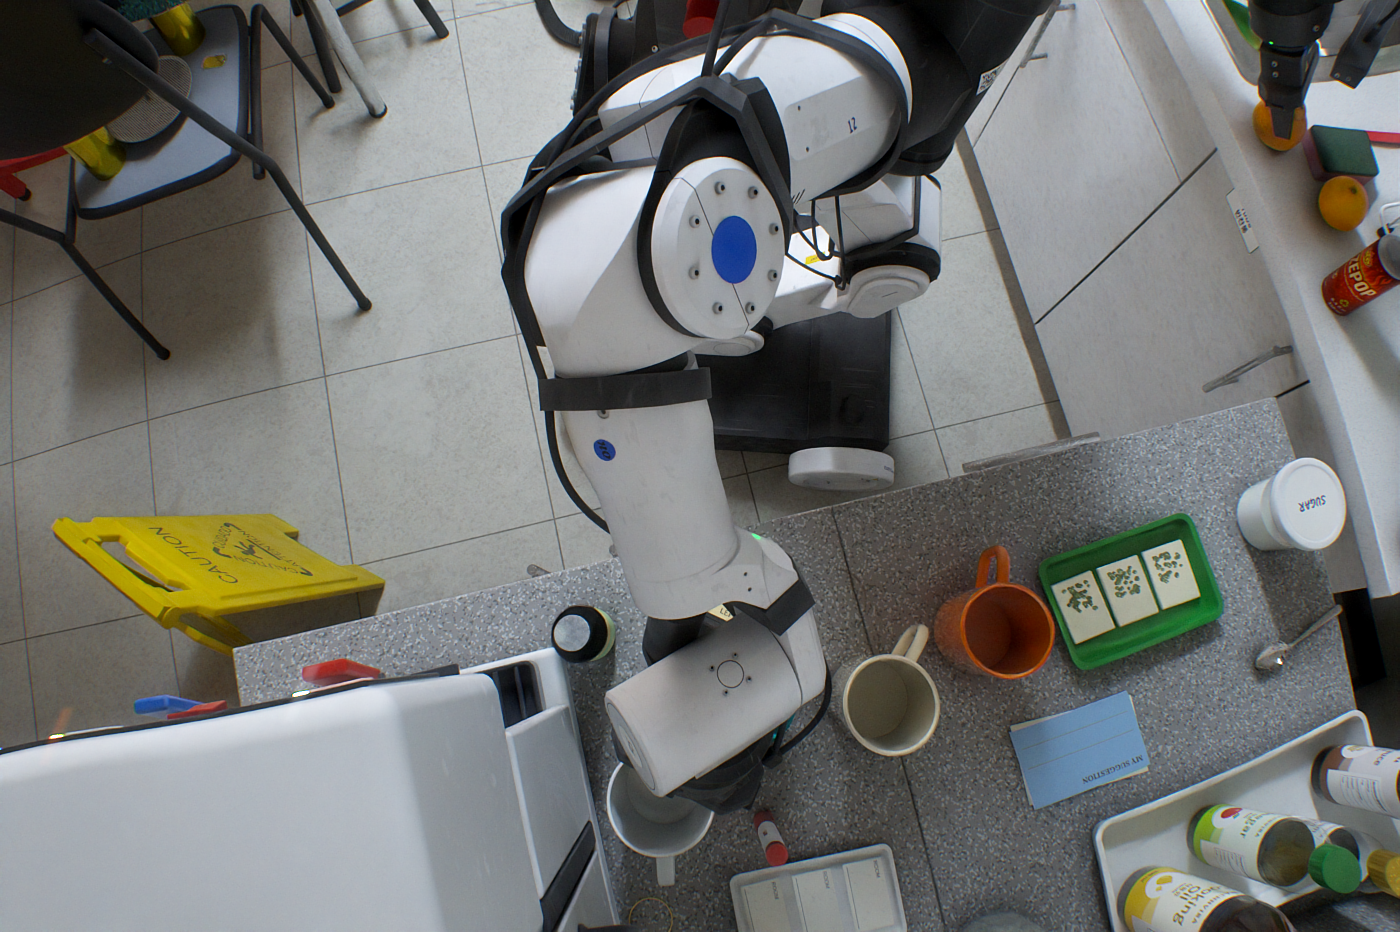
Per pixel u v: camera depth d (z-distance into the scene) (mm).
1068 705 816
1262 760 776
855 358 1594
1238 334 1112
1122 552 847
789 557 489
